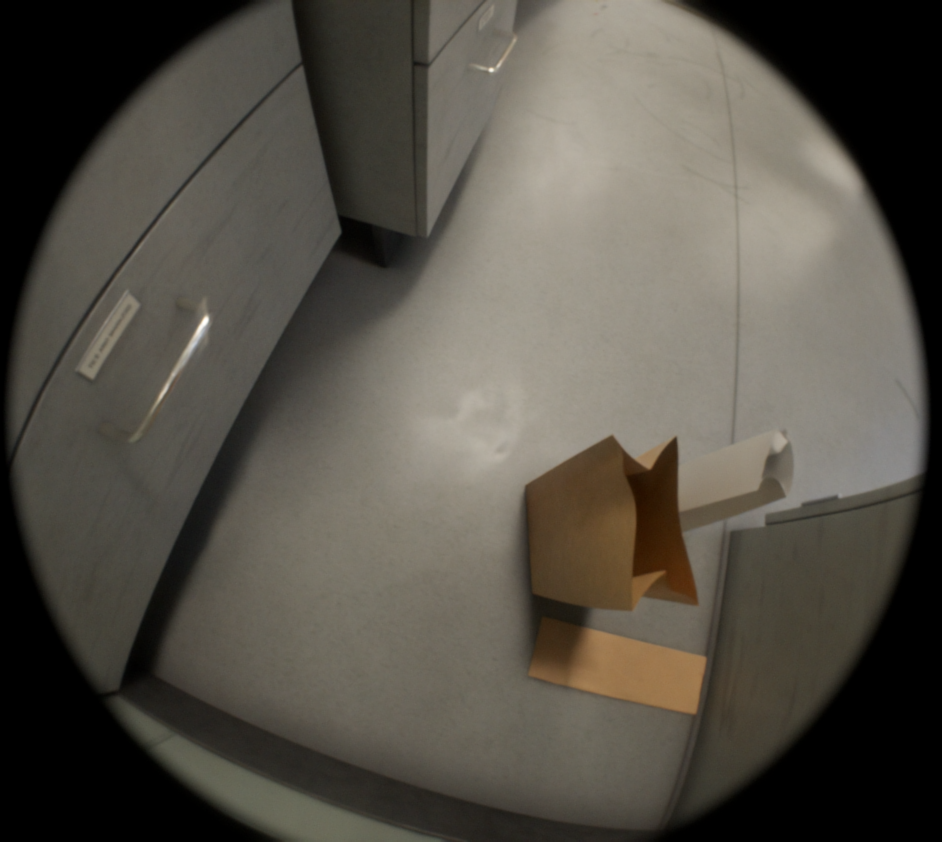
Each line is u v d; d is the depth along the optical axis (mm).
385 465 596
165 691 441
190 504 452
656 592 346
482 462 611
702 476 489
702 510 501
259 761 388
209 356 410
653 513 392
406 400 634
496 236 765
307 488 575
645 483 418
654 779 477
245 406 608
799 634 410
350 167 531
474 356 672
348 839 313
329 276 701
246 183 372
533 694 508
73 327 245
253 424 600
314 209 512
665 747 493
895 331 806
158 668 472
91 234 234
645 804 463
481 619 536
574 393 664
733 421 674
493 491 597
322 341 657
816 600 405
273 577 530
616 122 936
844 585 374
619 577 328
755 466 397
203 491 559
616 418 655
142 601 402
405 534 565
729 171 919
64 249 216
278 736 460
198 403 416
